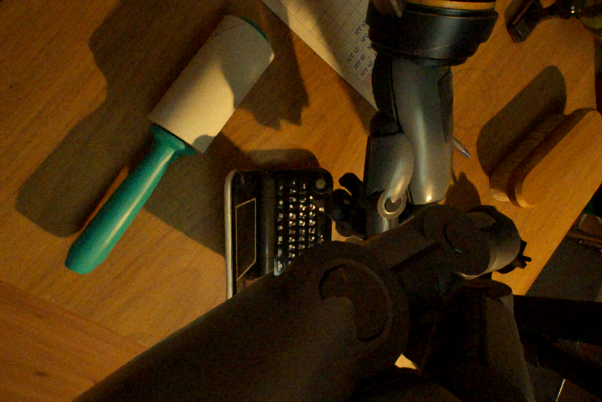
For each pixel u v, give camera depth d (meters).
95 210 0.259
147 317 0.285
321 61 0.310
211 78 0.233
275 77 0.296
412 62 0.167
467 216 0.078
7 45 0.226
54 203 0.248
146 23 0.254
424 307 0.062
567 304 0.277
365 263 0.056
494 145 0.407
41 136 0.240
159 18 0.256
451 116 0.197
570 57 0.434
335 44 0.311
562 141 0.389
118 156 0.259
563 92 0.439
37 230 0.247
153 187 0.247
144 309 0.283
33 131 0.238
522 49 0.401
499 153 0.412
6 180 0.236
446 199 0.391
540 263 0.473
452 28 0.150
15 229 0.242
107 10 0.244
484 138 0.399
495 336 0.063
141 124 0.262
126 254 0.272
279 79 0.298
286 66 0.298
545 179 0.388
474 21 0.149
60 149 0.245
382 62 0.175
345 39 0.314
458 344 0.059
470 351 0.057
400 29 0.156
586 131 0.402
